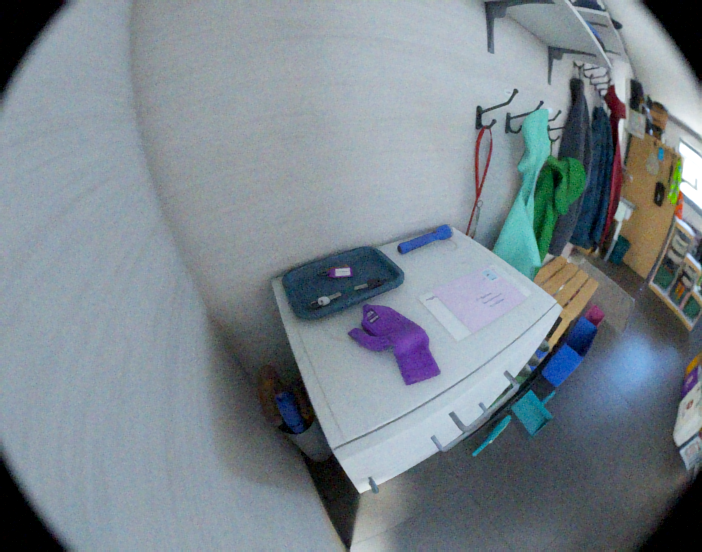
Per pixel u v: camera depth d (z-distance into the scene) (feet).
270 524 0.780
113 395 0.360
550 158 2.019
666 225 3.584
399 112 1.308
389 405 0.895
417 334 1.084
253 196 1.248
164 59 0.611
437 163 1.642
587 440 2.268
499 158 1.878
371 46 0.995
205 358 1.141
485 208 2.165
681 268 3.305
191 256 1.253
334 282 1.502
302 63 0.939
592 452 2.049
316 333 1.209
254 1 0.616
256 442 1.345
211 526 0.411
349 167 1.398
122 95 0.528
